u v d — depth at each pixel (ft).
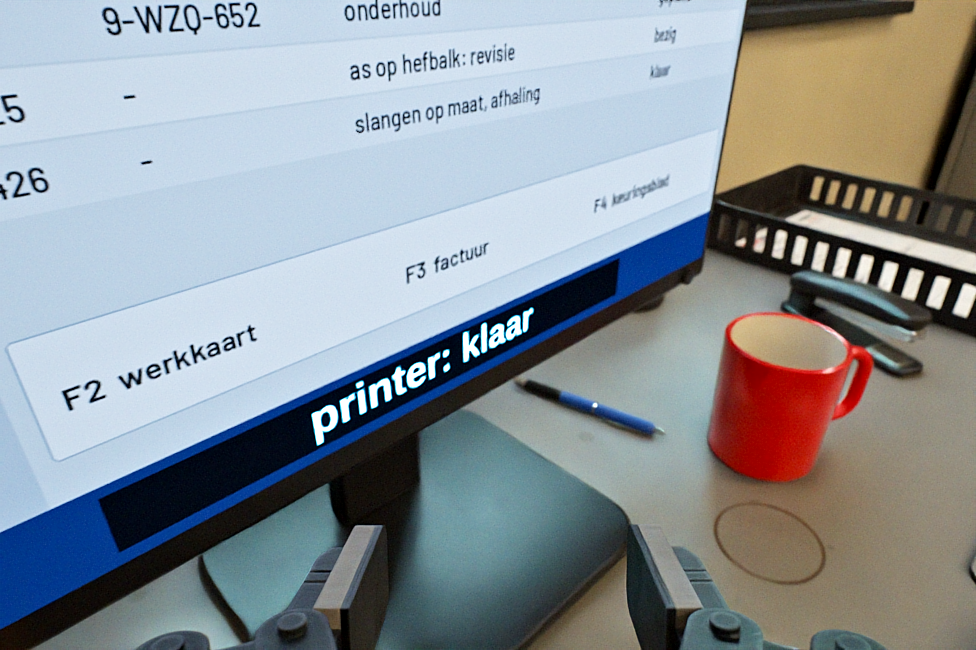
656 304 2.253
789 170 3.084
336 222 0.816
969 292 2.350
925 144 5.645
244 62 0.668
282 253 0.778
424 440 1.562
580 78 1.046
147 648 0.345
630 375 1.896
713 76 1.335
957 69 5.471
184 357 0.736
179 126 0.646
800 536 1.364
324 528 1.318
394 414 1.016
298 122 0.733
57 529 0.703
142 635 1.158
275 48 0.686
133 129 0.618
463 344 1.073
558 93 1.022
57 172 0.587
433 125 0.870
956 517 1.413
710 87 1.342
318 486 0.962
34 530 0.686
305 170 0.760
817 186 4.421
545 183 1.077
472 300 1.051
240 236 0.732
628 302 1.425
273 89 0.700
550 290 1.193
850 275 2.322
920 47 4.732
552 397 1.776
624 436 1.651
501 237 1.047
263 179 0.728
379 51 0.774
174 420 0.755
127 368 0.695
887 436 1.655
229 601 1.167
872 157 4.910
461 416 1.646
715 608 0.376
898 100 4.832
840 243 2.307
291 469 0.907
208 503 0.828
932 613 1.204
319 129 0.754
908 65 4.707
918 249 2.707
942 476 1.526
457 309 1.034
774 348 1.603
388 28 0.771
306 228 0.789
